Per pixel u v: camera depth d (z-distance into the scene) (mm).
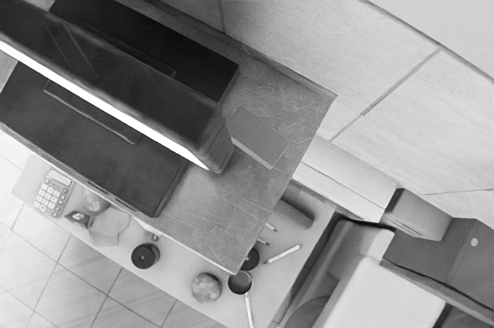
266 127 601
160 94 326
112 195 615
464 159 586
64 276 2427
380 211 935
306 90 670
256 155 603
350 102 639
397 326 1598
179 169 617
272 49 606
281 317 2406
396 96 523
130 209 623
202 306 1687
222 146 423
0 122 622
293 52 575
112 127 609
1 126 669
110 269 2430
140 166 615
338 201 953
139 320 2408
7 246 2440
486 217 801
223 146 430
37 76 626
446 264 875
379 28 398
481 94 396
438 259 926
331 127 831
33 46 329
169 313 2412
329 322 1613
